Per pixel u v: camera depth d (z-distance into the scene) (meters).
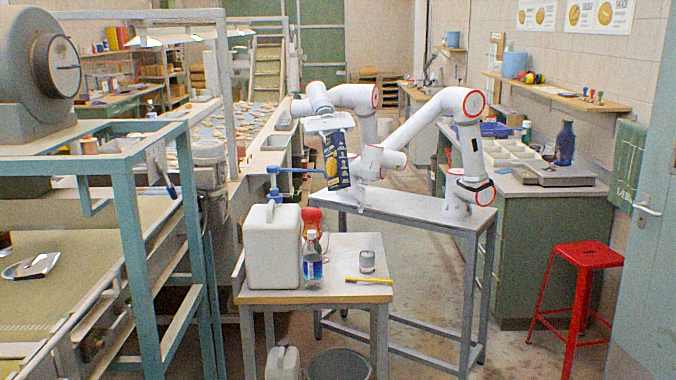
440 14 7.709
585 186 2.896
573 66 3.351
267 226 1.742
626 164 2.569
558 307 3.060
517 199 2.838
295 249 1.771
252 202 2.936
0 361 1.097
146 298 1.333
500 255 2.969
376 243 2.197
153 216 2.011
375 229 4.668
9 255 1.680
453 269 3.893
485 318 2.706
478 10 5.608
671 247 2.108
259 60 6.816
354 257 2.070
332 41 11.735
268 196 1.888
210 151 2.070
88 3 7.016
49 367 1.050
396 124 9.414
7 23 1.312
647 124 2.553
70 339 1.132
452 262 4.006
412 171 6.452
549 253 2.945
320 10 11.519
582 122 3.239
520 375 2.722
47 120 1.459
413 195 2.747
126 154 1.247
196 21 3.322
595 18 3.047
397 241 4.406
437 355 2.896
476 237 2.300
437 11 7.939
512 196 2.822
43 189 1.442
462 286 3.642
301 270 1.920
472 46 5.886
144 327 1.360
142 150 1.322
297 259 1.791
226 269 2.456
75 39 6.654
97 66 7.240
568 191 2.817
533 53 4.038
